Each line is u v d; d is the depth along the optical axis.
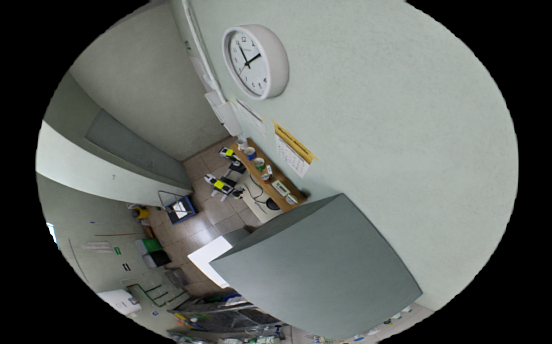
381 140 0.170
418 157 0.126
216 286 1.378
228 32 0.152
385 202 0.239
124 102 0.828
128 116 1.017
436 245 0.115
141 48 0.400
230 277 0.271
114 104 0.732
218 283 0.882
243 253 0.313
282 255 0.309
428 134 0.096
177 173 2.011
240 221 1.984
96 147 0.536
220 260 0.300
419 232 0.164
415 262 0.184
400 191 0.186
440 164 0.096
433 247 0.123
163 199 1.759
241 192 1.247
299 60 0.171
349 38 0.079
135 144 1.212
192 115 1.735
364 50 0.083
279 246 0.323
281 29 0.121
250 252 0.315
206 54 0.472
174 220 1.816
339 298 0.211
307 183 0.653
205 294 1.188
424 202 0.141
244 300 0.795
